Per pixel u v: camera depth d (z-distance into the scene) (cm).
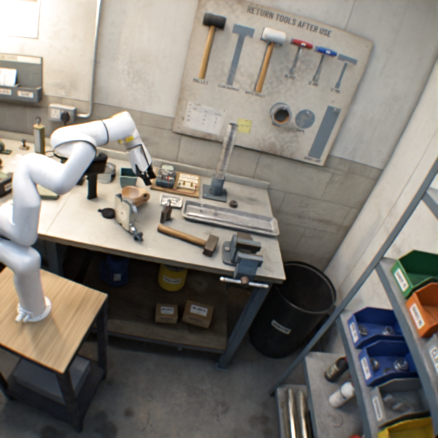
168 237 138.9
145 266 211.9
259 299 147.6
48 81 156.1
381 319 125.9
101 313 127.8
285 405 162.1
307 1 130.9
